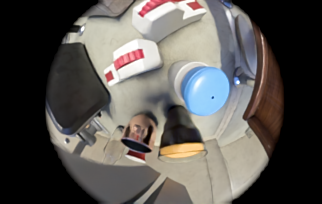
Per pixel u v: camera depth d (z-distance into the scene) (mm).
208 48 94
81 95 75
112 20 53
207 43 89
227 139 294
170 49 106
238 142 307
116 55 55
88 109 87
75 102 59
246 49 54
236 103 155
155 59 70
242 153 207
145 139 119
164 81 141
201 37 84
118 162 219
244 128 244
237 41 61
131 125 133
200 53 103
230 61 96
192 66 50
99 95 122
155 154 271
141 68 65
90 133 198
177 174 171
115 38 86
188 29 79
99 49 93
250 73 92
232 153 266
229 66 104
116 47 99
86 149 229
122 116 208
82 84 79
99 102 120
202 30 74
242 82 95
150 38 72
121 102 177
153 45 62
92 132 213
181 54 110
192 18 52
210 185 86
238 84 113
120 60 54
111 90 158
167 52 110
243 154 194
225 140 298
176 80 60
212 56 102
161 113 187
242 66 92
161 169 200
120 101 175
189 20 57
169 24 55
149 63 67
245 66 88
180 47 102
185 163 208
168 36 91
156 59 71
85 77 87
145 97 164
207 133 236
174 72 69
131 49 53
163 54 112
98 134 399
